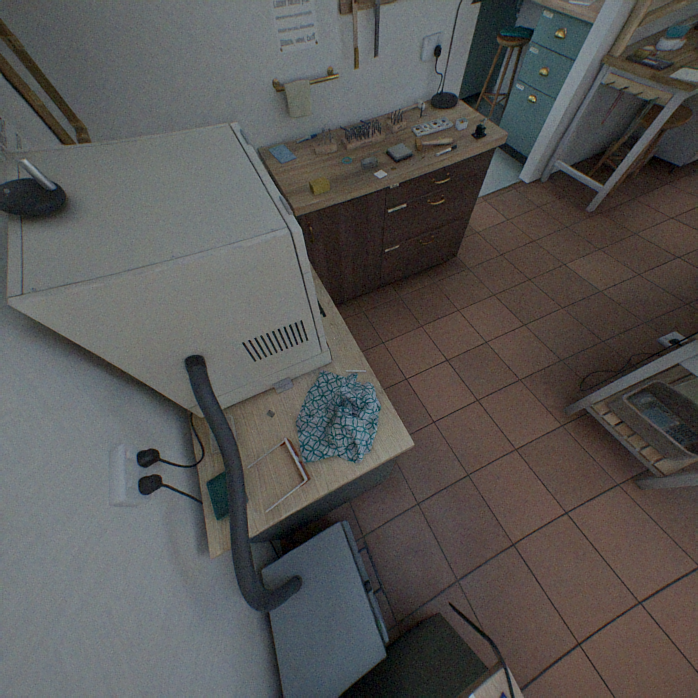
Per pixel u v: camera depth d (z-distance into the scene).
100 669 0.493
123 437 0.702
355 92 1.757
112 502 0.597
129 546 0.605
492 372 1.977
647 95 2.252
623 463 1.693
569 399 1.875
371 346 2.102
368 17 1.575
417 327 2.179
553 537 1.525
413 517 1.563
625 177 2.956
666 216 2.665
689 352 1.215
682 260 2.416
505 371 1.979
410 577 1.448
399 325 2.191
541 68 2.719
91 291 0.512
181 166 0.679
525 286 2.350
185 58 1.410
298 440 0.926
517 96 2.949
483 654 1.335
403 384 1.944
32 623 0.433
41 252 0.542
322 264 1.837
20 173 0.650
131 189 0.636
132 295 0.543
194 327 0.654
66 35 1.278
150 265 0.531
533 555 1.489
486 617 1.385
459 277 2.421
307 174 1.587
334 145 1.668
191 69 1.438
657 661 1.346
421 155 1.648
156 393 0.917
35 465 0.502
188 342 0.681
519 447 1.734
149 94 1.443
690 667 1.345
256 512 0.832
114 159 0.686
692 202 2.728
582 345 2.067
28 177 0.645
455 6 1.715
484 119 1.642
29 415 0.526
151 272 0.525
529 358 2.025
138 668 0.550
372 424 0.930
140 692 0.543
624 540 1.526
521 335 2.120
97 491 0.583
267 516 0.826
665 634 1.384
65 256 0.538
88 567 0.519
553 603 1.412
